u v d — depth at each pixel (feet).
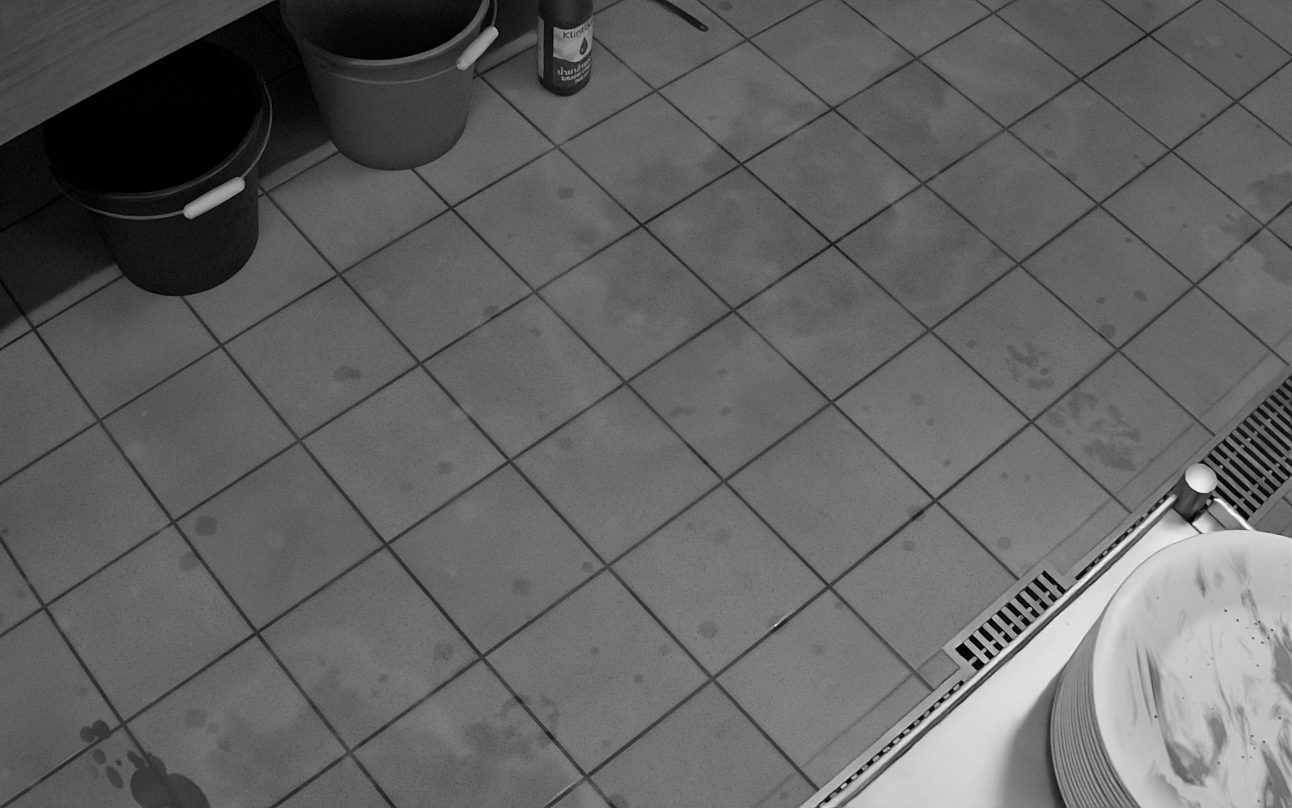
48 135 6.268
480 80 7.775
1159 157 7.822
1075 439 6.797
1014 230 7.456
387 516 6.358
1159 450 6.796
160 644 5.964
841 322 7.067
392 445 6.548
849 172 7.586
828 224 7.388
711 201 7.418
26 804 5.550
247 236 6.876
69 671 5.867
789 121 7.753
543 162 7.488
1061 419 6.851
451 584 6.207
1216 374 7.057
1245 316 7.267
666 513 6.455
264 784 5.682
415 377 6.747
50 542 6.174
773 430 6.716
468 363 6.806
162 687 5.864
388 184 7.350
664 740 5.900
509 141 7.552
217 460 6.448
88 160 6.713
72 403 6.553
